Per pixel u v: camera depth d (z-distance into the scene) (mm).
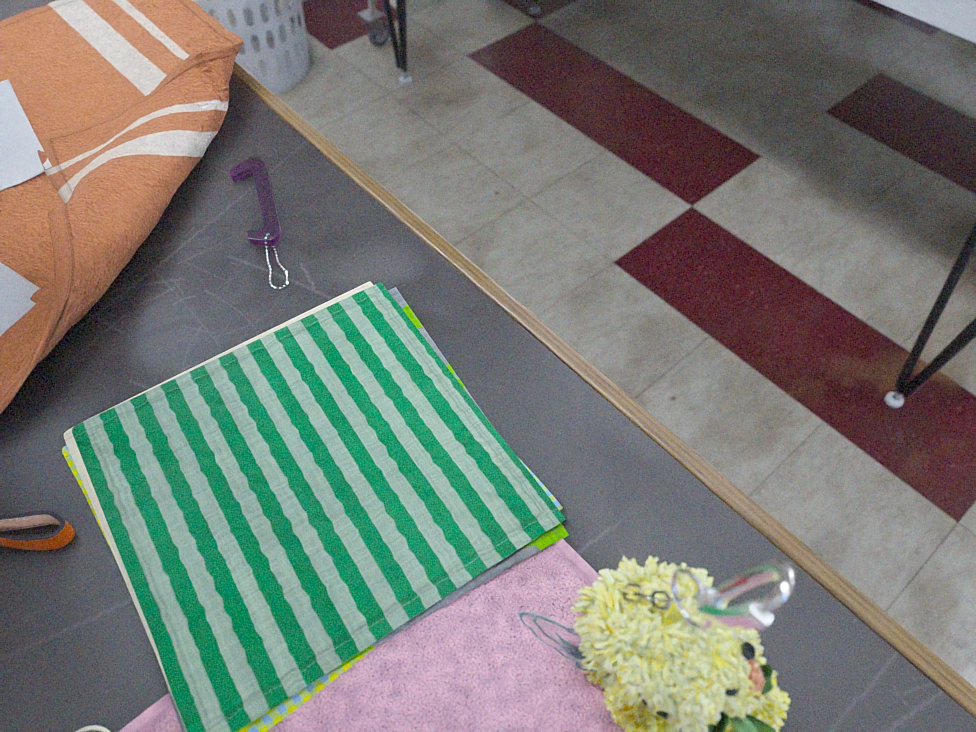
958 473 1494
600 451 483
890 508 1449
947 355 1395
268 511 451
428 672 399
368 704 390
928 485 1478
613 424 494
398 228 599
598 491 466
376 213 609
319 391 503
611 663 307
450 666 401
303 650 401
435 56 2326
